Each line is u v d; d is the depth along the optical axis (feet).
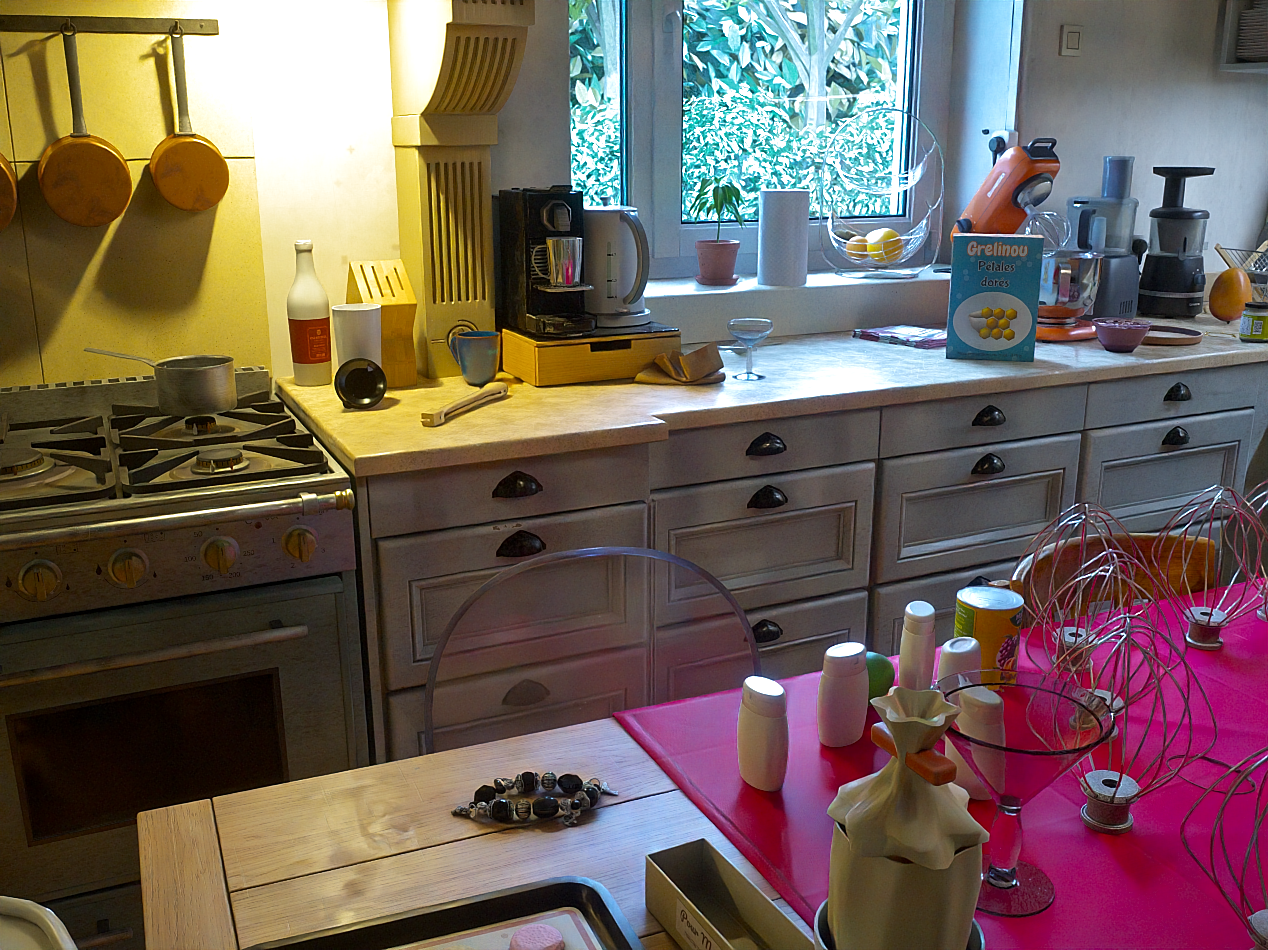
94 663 5.429
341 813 3.699
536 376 7.620
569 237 7.664
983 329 8.514
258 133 7.606
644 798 3.784
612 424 6.649
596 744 4.126
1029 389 8.225
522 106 8.311
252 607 5.886
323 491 5.996
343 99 7.780
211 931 3.135
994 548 8.412
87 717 6.471
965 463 8.090
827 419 7.533
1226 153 11.419
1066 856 3.451
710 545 7.419
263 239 7.785
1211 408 9.101
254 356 7.886
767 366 8.345
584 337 7.687
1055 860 3.433
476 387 7.664
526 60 8.240
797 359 8.610
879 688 4.295
